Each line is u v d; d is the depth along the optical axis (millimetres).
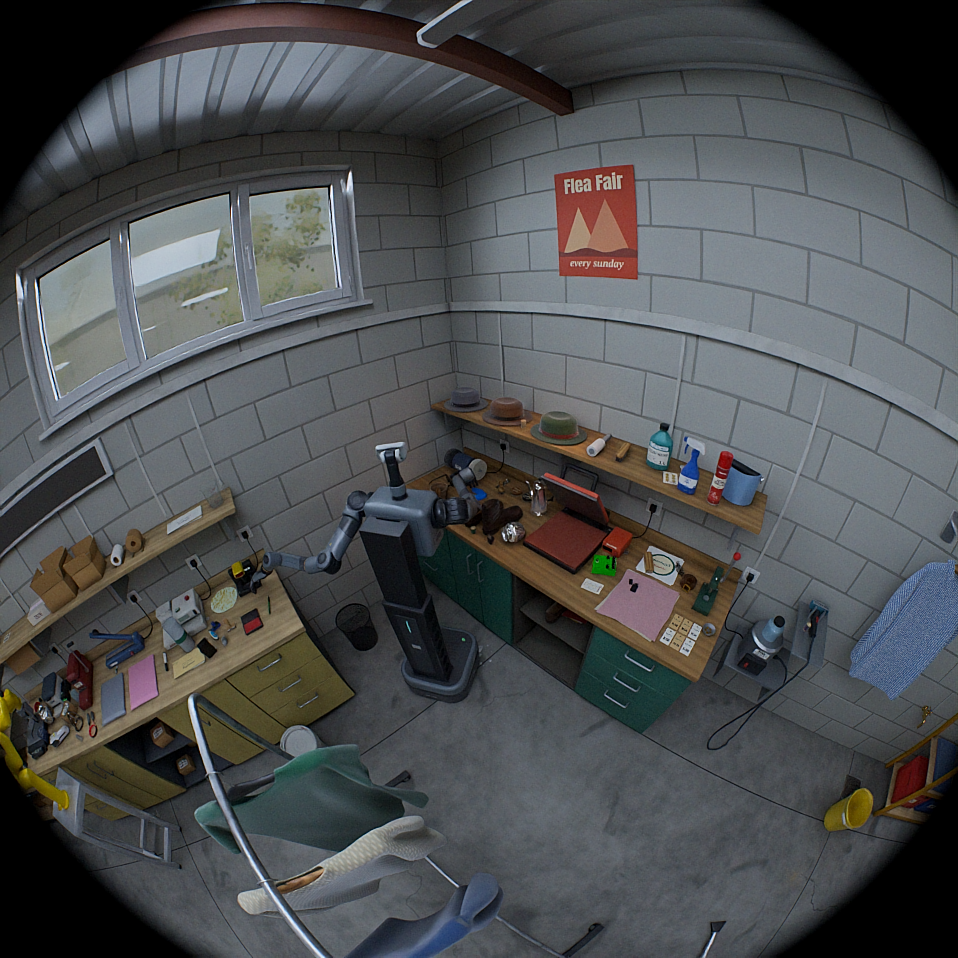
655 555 1666
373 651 2228
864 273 490
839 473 868
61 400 680
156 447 1156
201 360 1204
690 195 853
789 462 1046
